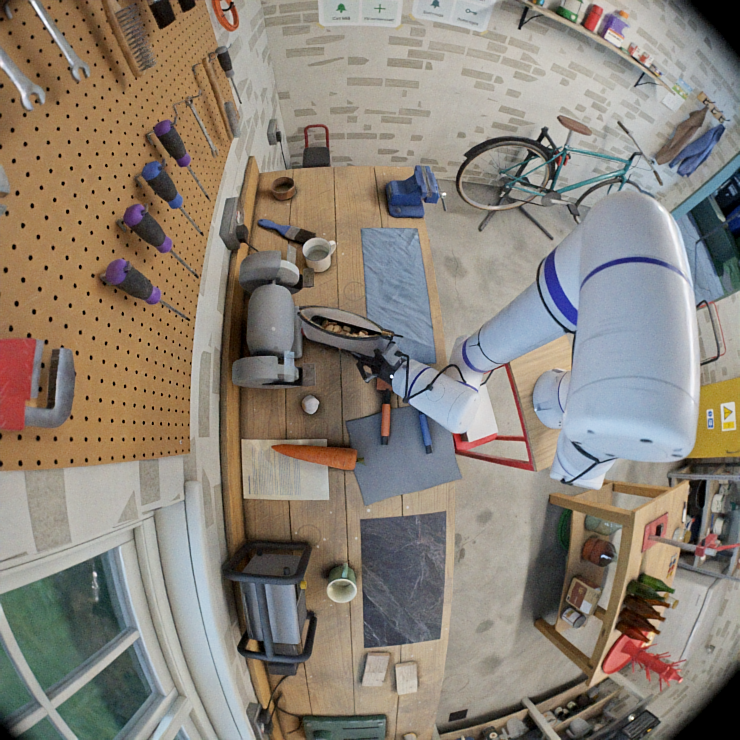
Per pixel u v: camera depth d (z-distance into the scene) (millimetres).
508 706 1151
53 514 206
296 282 841
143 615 390
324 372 881
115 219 316
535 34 742
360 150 1859
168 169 429
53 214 202
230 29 479
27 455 176
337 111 1508
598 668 623
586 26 517
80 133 202
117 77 218
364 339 758
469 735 969
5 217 137
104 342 318
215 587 568
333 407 860
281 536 779
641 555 779
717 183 902
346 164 1999
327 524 788
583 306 223
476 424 1477
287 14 805
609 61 682
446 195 2087
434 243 1984
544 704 991
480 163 1902
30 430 186
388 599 731
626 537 883
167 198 387
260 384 748
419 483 810
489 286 1916
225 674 421
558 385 745
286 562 682
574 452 400
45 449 203
